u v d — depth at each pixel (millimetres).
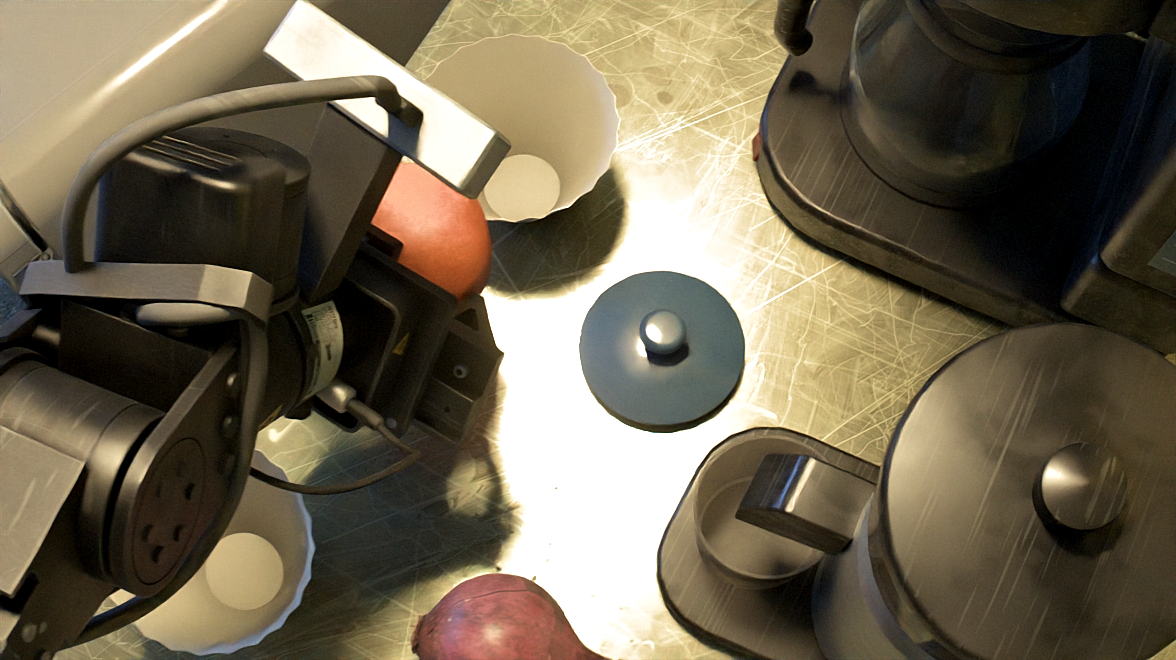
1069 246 680
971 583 382
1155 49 691
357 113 455
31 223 1000
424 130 451
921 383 677
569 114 719
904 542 391
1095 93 733
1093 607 376
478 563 619
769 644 585
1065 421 411
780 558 609
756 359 684
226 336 395
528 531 629
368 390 516
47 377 358
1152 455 404
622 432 660
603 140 691
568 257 714
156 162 390
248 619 578
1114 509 380
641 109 765
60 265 393
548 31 793
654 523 634
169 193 389
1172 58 615
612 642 599
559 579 616
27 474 323
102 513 328
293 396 456
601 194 735
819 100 727
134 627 587
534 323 692
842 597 515
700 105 768
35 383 353
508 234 720
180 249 391
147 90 1042
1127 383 419
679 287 692
